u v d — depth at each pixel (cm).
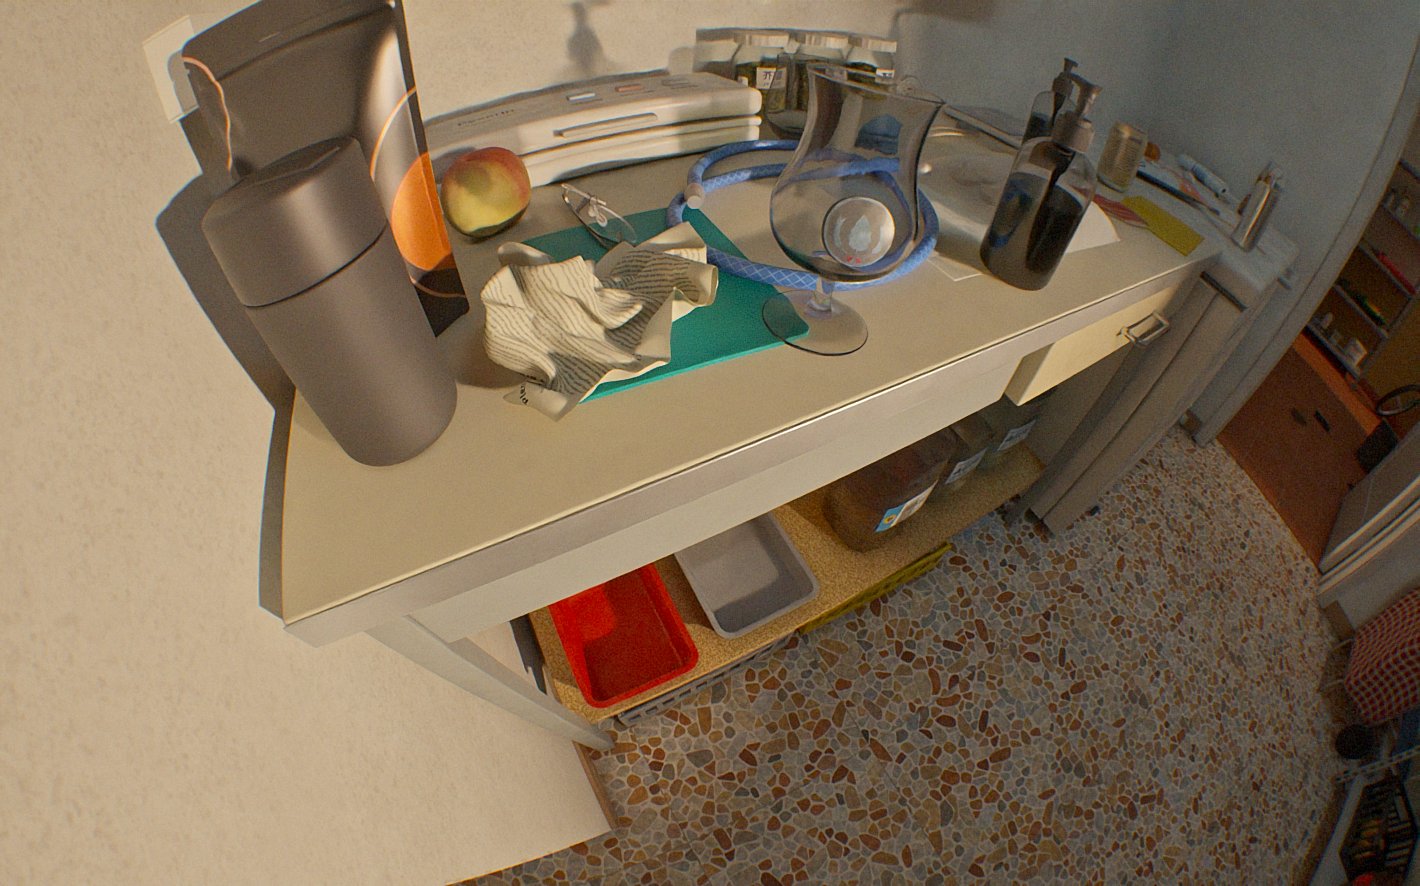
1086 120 25.5
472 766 38.1
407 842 21.9
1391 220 107.7
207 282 21.8
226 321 23.8
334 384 19.4
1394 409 143.5
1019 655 99.6
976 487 103.2
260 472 24.7
